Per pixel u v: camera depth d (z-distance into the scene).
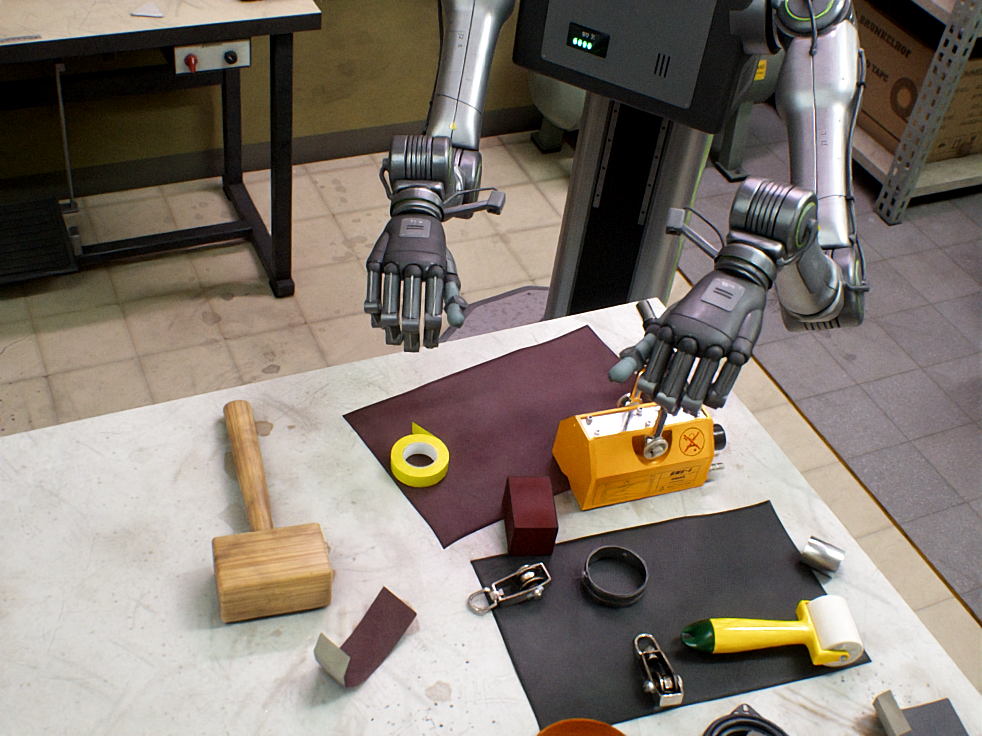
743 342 1.195
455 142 1.810
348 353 2.821
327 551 1.335
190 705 1.178
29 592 1.252
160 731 1.154
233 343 2.802
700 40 1.778
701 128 1.863
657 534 1.406
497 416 1.520
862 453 2.767
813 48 1.662
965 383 2.993
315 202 3.246
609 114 2.154
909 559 2.546
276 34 2.478
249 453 1.387
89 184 3.133
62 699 1.167
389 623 1.261
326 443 1.454
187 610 1.258
